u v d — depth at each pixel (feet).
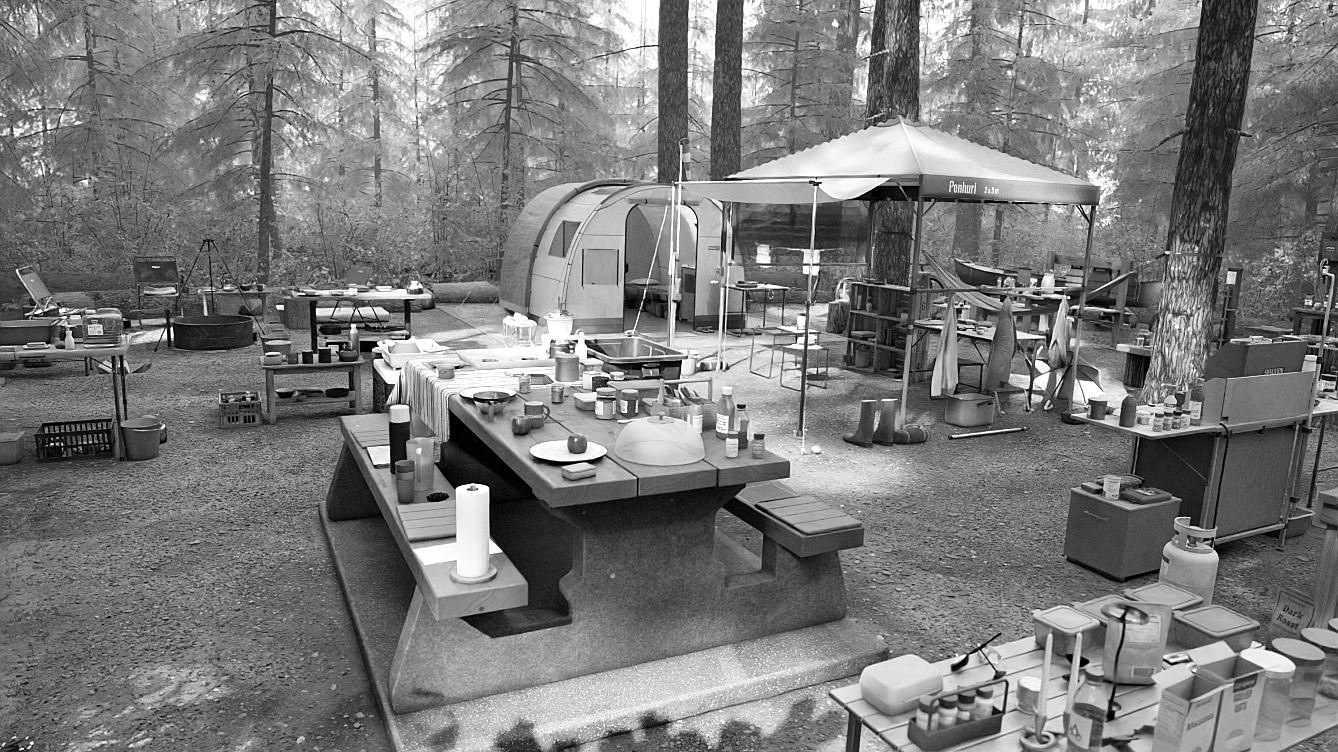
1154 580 14.748
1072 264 43.525
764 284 42.405
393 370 17.383
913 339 31.160
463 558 9.278
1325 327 15.345
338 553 14.013
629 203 39.726
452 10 54.070
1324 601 11.300
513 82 81.286
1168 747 5.622
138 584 13.290
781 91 79.887
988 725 6.080
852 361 34.270
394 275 54.814
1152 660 6.739
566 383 14.578
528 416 11.645
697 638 11.296
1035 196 24.099
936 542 16.209
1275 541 16.727
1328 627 6.741
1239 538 15.485
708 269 42.353
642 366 15.847
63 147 64.014
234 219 64.280
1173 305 24.655
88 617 12.164
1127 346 31.965
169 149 62.881
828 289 60.049
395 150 113.876
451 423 16.200
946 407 25.452
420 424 16.666
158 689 10.506
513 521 15.712
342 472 15.263
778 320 47.593
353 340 23.832
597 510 10.307
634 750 9.695
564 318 16.169
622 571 10.612
